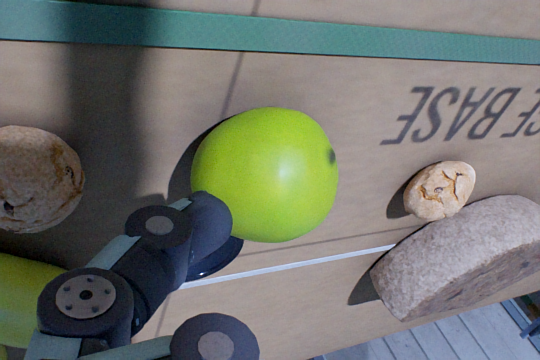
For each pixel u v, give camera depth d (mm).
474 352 2811
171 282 176
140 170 259
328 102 278
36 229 220
